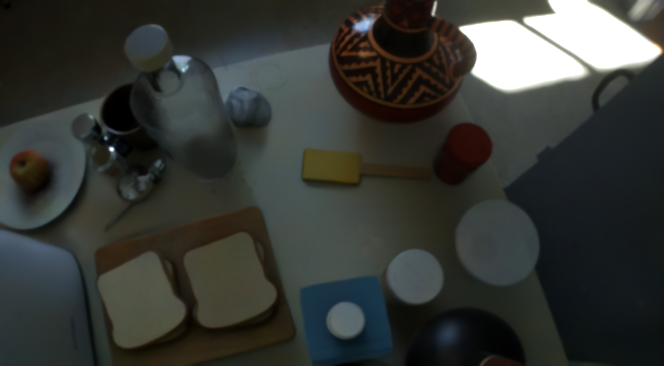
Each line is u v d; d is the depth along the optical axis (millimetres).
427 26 488
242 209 569
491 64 1608
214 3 1688
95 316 519
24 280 394
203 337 501
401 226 584
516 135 1486
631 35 1730
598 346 546
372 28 539
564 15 1746
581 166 523
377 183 608
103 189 590
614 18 1766
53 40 1607
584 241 547
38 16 1663
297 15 1669
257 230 558
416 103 535
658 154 388
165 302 491
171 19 1651
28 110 1470
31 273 411
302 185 604
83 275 539
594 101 525
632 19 1754
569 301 607
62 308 451
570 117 1528
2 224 561
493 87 1565
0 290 354
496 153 1455
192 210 584
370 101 543
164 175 603
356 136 636
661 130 378
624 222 460
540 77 1596
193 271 508
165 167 592
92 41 1604
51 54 1577
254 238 554
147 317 483
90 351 482
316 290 355
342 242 573
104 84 1521
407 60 522
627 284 470
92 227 567
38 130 611
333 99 660
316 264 561
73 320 467
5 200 567
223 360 507
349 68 542
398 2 457
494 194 607
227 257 517
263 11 1673
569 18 1741
